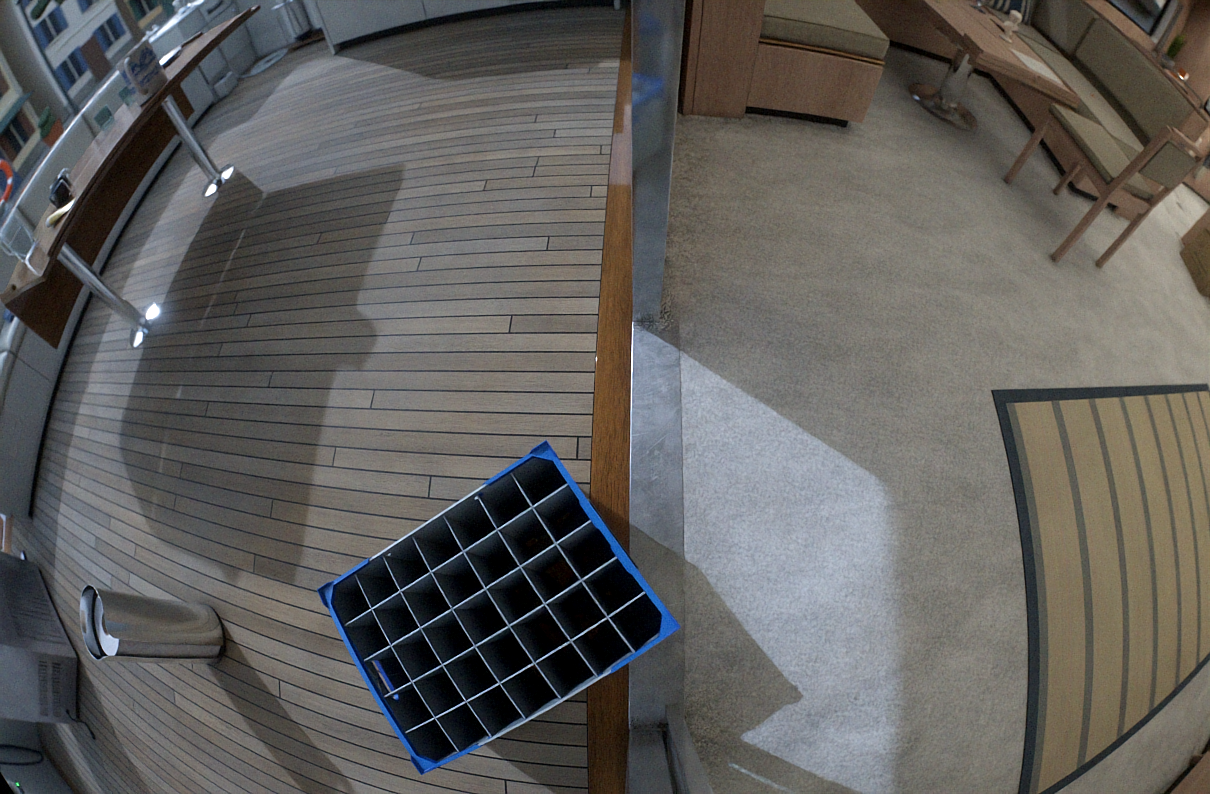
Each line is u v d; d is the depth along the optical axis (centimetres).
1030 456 104.8
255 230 134.6
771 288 124.1
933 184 148.8
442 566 70.4
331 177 144.4
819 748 77.3
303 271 125.3
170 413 102.8
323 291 121.9
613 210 134.3
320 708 74.9
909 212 140.7
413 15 187.9
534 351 114.6
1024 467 103.5
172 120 108.0
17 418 69.1
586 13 199.6
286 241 131.2
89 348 112.1
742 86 142.6
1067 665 78.7
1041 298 129.5
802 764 75.8
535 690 73.7
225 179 150.1
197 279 125.7
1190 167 73.7
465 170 142.4
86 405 100.5
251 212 139.2
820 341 117.9
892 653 86.0
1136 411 111.5
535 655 67.2
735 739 79.0
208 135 174.3
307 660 79.7
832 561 95.3
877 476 103.4
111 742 45.5
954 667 83.2
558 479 96.3
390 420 106.0
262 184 146.3
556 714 80.7
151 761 50.2
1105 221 156.9
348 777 67.9
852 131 158.5
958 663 83.5
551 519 88.2
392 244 129.0
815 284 125.3
